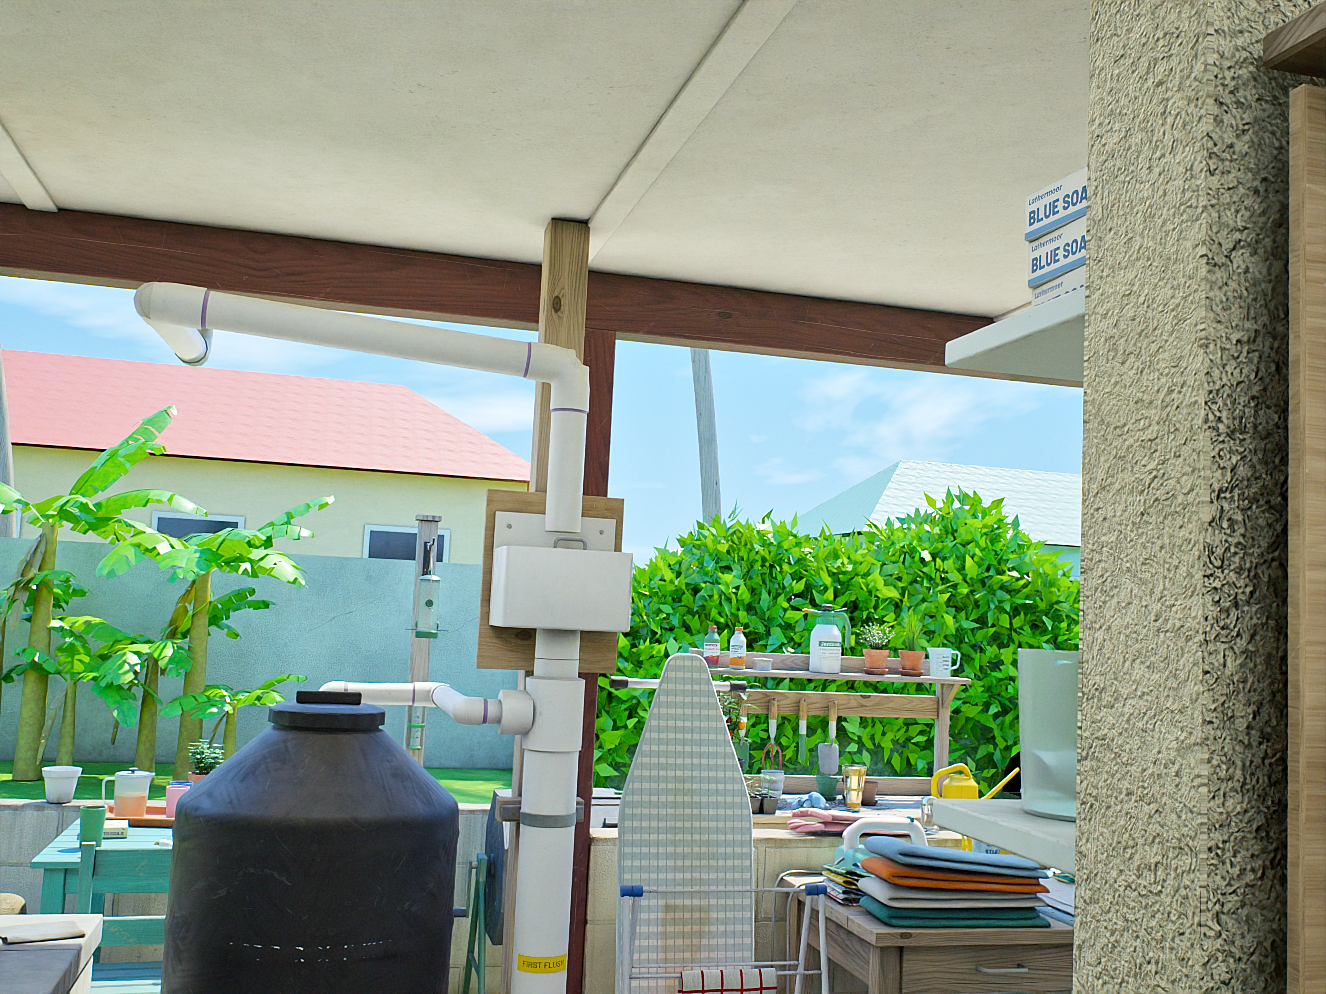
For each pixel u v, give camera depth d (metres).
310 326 2.543
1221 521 0.686
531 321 3.210
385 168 2.572
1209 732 0.674
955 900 2.760
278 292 3.057
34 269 2.924
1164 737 0.700
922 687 11.615
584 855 3.129
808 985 3.162
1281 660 0.688
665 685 3.185
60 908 3.556
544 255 2.890
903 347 3.468
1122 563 0.751
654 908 3.048
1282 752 0.686
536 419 2.832
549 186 2.633
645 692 10.833
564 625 2.550
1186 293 0.711
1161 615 0.711
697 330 3.321
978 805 0.943
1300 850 0.637
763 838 3.241
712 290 3.340
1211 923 0.665
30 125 2.429
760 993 2.714
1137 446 0.742
